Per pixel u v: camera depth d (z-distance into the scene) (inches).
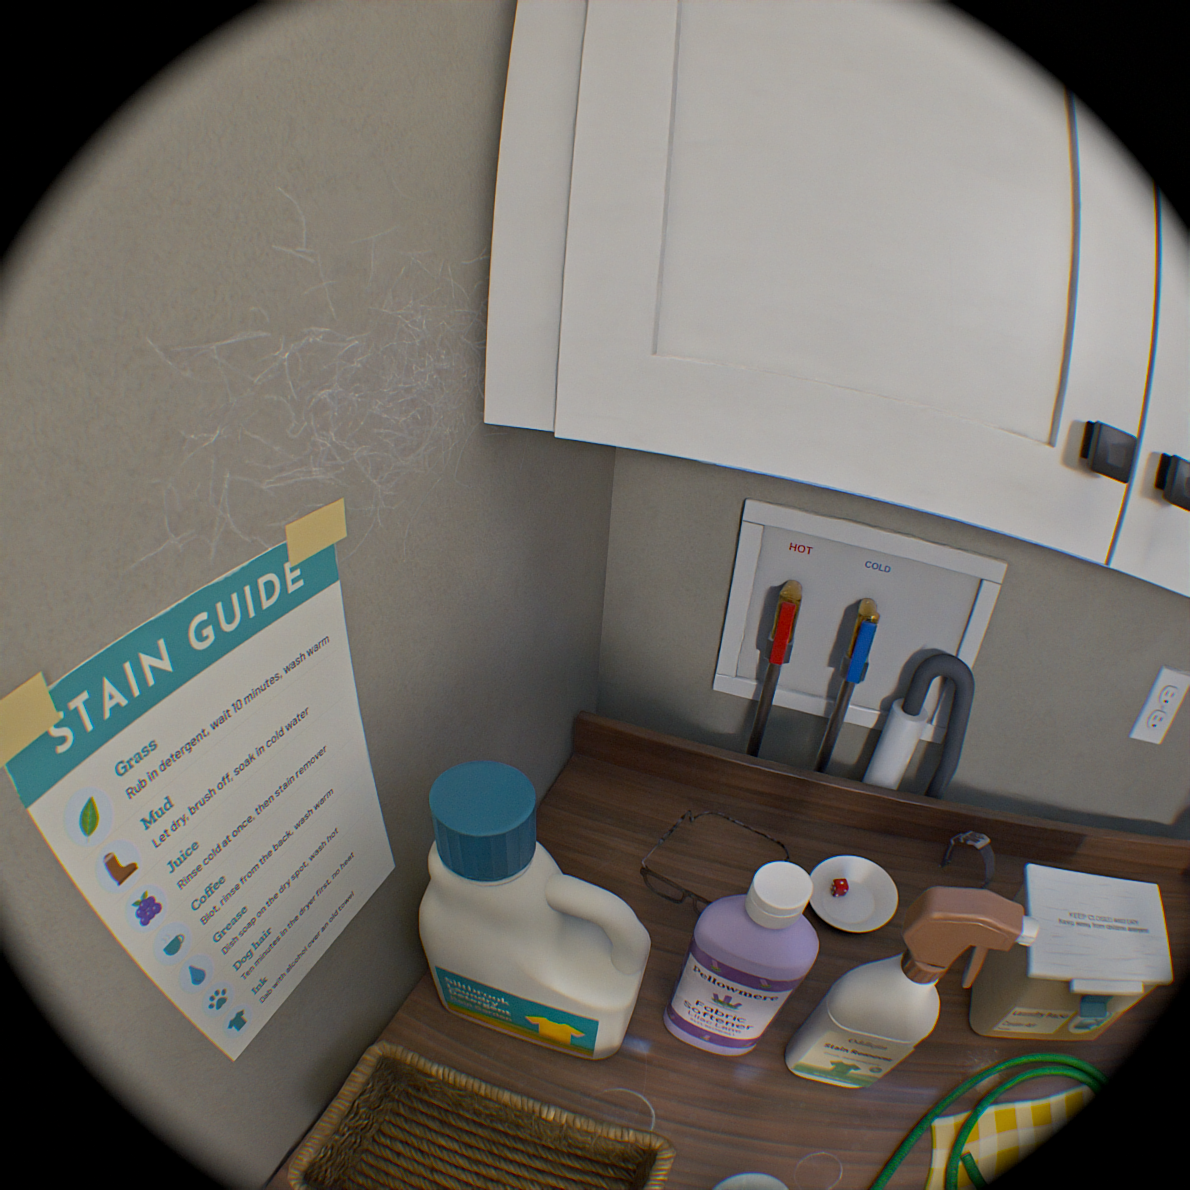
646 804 29.20
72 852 6.65
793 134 10.13
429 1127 14.06
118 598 7.52
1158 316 8.16
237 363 8.72
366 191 9.93
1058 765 26.15
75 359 5.64
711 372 13.03
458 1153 13.37
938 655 25.26
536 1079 16.56
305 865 13.16
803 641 28.82
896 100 8.81
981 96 7.87
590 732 31.09
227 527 9.56
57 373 5.42
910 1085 15.44
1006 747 27.02
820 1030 15.28
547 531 23.26
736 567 28.19
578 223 12.44
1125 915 15.09
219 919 10.26
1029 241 9.18
